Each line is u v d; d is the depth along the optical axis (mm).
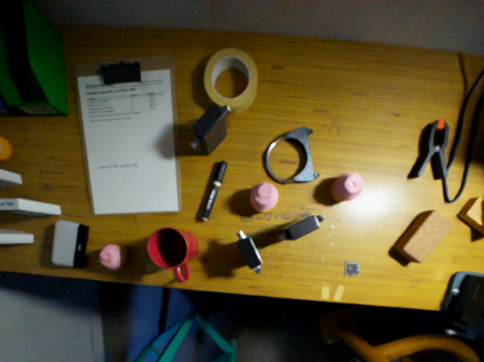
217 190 403
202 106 383
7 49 346
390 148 384
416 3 285
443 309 449
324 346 1292
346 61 357
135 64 359
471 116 366
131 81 372
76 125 398
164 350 670
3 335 738
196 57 365
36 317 868
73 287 1069
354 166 394
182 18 340
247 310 1260
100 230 442
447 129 357
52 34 345
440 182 393
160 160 404
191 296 1255
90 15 343
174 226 434
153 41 362
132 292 1266
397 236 419
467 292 411
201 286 459
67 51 370
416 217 409
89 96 383
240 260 444
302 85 368
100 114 389
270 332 1285
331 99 371
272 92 373
